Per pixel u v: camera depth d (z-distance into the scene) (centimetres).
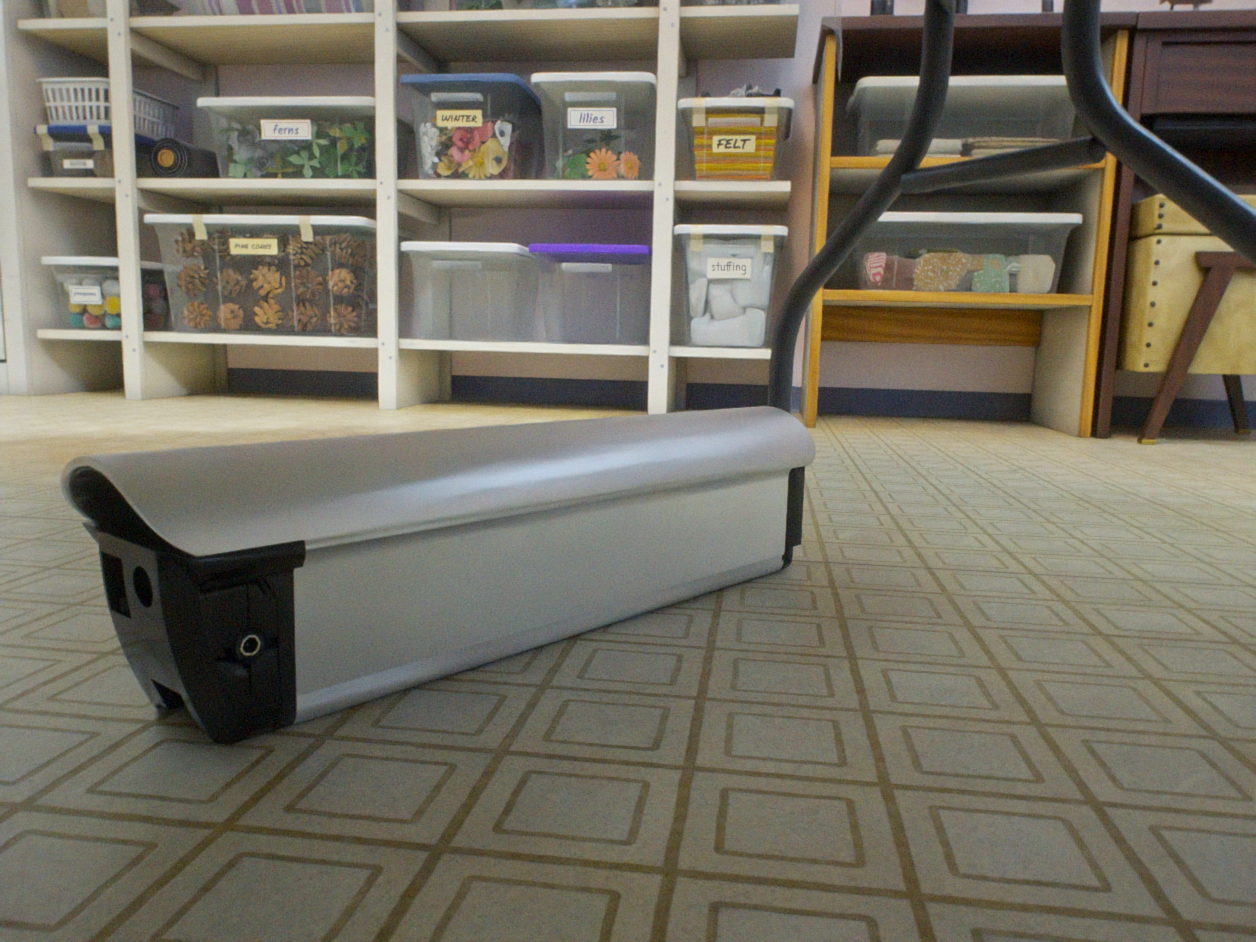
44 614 57.4
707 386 231.4
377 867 31.4
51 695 45.1
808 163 221.5
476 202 221.2
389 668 45.1
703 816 35.3
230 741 40.2
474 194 208.3
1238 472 139.2
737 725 43.7
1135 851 33.6
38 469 112.8
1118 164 179.4
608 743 41.4
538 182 198.9
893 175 91.2
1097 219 181.0
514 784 37.4
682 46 208.3
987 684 49.8
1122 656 54.9
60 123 213.7
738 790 37.4
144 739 40.6
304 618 41.4
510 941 27.8
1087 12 72.9
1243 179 204.9
